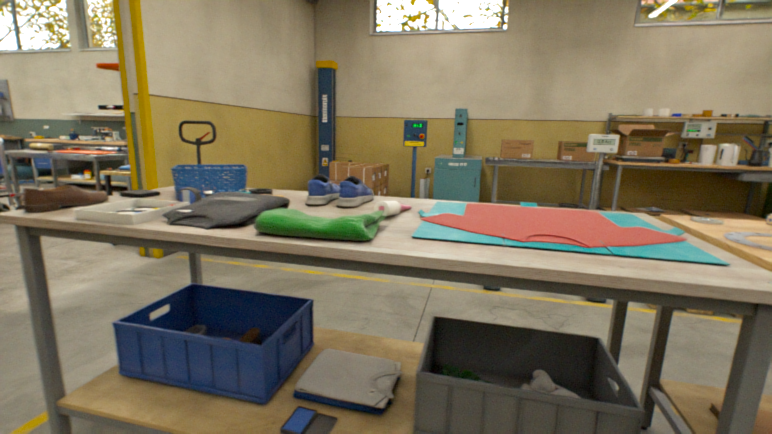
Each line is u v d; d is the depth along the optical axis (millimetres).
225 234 993
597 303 2741
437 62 5768
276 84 5122
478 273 836
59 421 1317
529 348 1444
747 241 1061
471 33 5582
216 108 4012
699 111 5111
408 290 2880
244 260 3447
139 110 3184
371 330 2275
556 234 1042
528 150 5145
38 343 1257
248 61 4486
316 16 6061
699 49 4982
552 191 5734
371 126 6190
